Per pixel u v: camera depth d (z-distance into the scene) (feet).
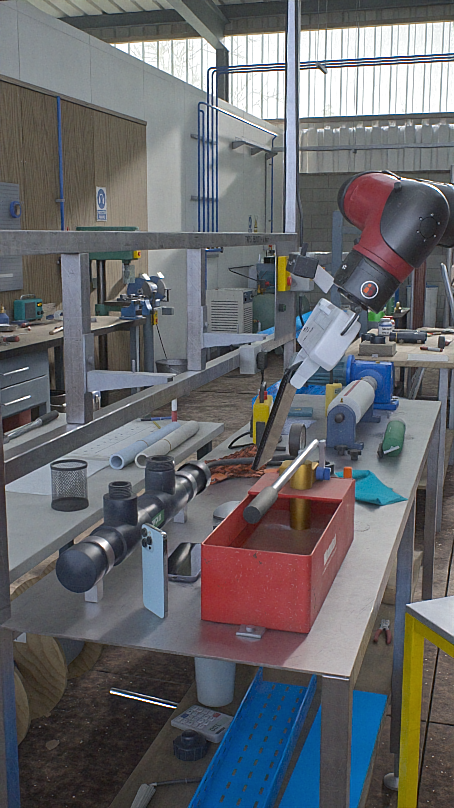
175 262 30.577
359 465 7.854
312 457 8.137
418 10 42.887
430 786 7.998
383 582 5.346
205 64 46.500
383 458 8.101
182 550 5.617
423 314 26.169
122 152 25.644
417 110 43.710
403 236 3.792
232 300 32.747
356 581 5.223
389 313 23.087
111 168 24.979
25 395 16.176
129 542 5.099
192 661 10.344
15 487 6.881
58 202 22.084
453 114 42.863
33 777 8.131
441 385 14.405
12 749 4.834
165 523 5.716
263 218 41.717
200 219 32.895
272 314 35.286
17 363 15.840
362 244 3.880
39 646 7.159
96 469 7.411
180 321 31.395
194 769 6.615
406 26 43.172
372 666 8.195
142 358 27.979
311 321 4.257
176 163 30.143
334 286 15.693
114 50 24.900
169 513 5.719
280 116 45.848
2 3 19.278
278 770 6.309
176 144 30.044
